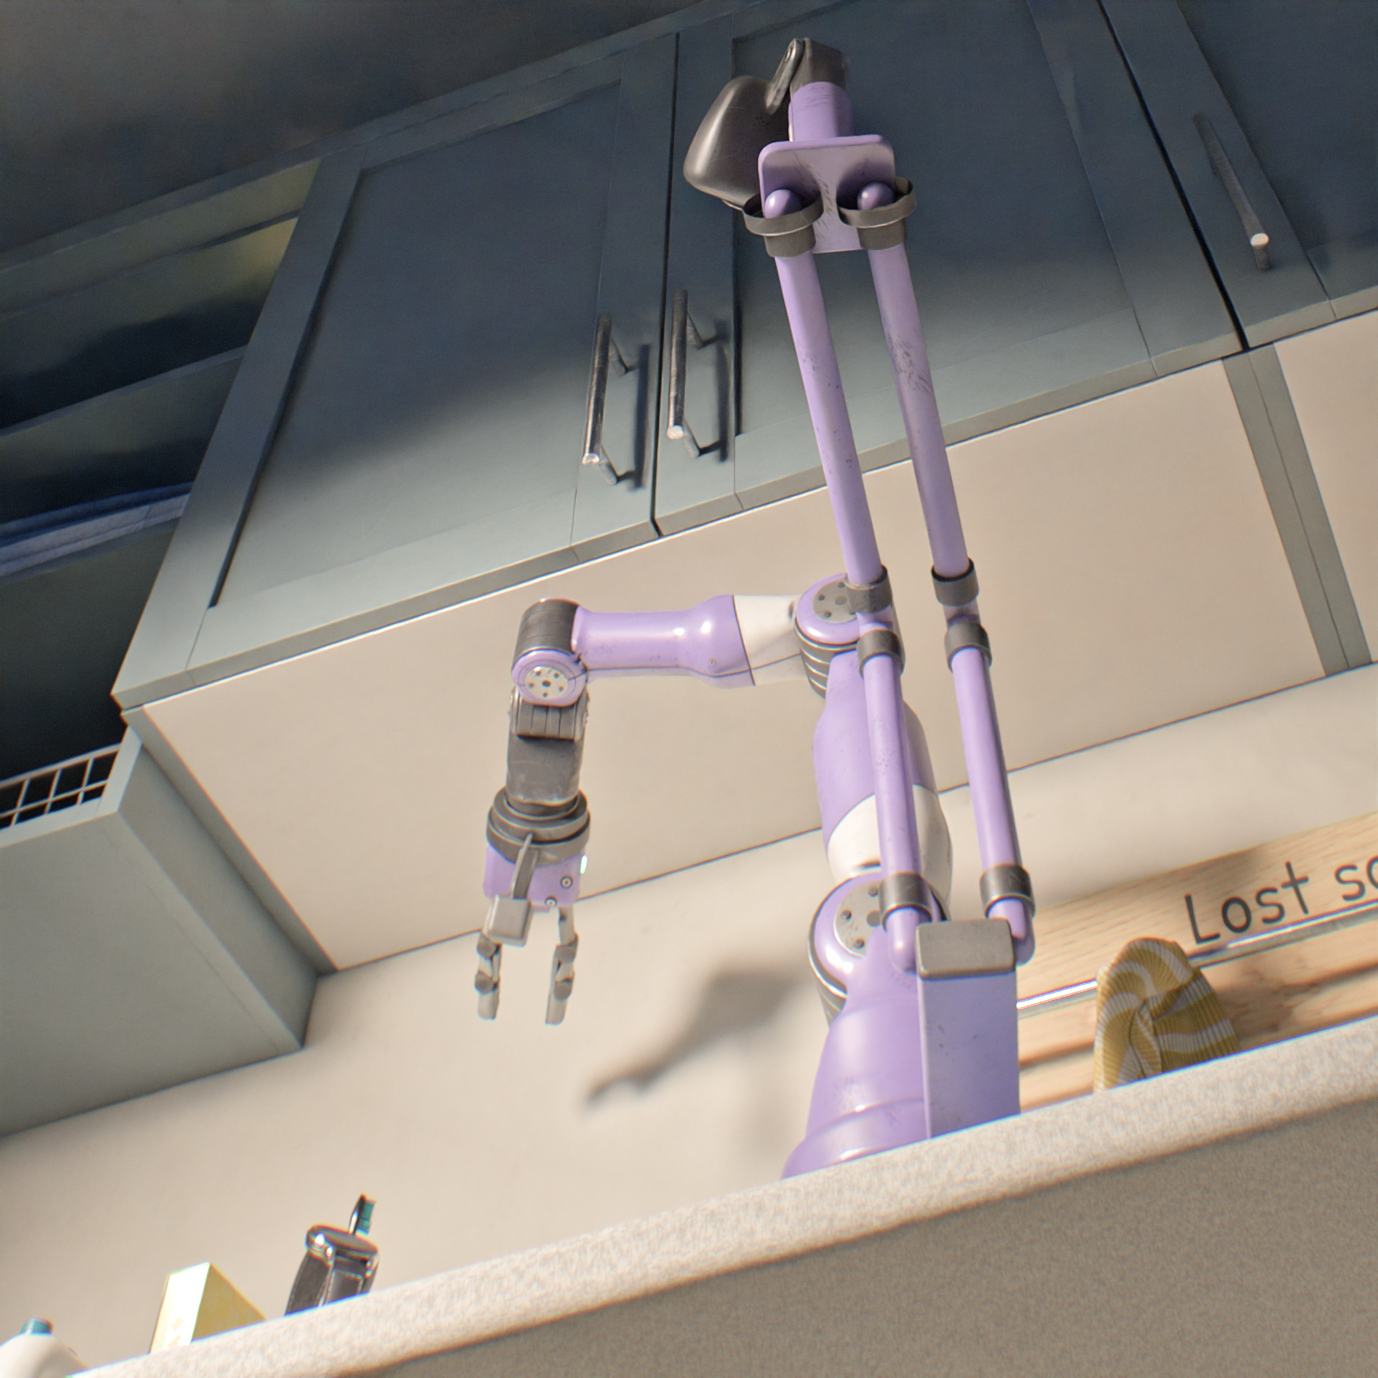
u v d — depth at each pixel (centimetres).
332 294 171.6
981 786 81.9
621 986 133.4
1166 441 123.9
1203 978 113.8
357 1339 66.9
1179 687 134.2
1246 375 121.7
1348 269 121.5
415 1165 126.9
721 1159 119.3
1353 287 119.8
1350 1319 67.5
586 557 126.4
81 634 161.3
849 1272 64.8
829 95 91.8
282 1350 67.5
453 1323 66.2
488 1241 120.2
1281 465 125.3
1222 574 129.5
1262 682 134.4
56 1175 136.9
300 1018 139.5
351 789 135.0
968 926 74.2
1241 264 126.0
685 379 131.5
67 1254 130.7
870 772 100.8
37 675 163.2
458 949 141.6
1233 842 125.7
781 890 135.6
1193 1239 64.8
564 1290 65.8
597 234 163.4
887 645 89.4
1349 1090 62.2
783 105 98.5
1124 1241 64.7
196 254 200.5
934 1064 75.0
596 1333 65.7
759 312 143.5
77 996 134.8
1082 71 156.0
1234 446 124.4
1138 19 160.2
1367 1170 63.5
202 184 203.0
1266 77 146.5
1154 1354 68.0
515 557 126.9
